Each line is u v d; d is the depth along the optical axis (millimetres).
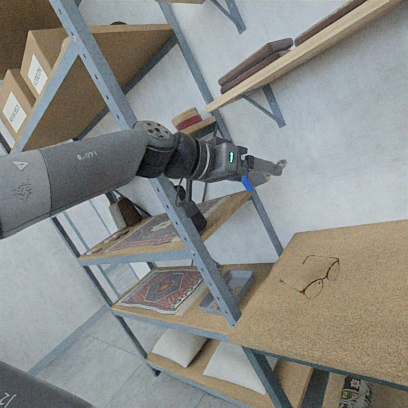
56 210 280
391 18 560
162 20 867
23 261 2317
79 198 297
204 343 1379
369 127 674
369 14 439
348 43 620
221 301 769
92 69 625
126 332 1472
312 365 524
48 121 1037
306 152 797
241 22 727
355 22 446
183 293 1189
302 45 502
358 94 655
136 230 1253
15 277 2258
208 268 742
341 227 836
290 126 789
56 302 2432
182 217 711
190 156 411
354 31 580
